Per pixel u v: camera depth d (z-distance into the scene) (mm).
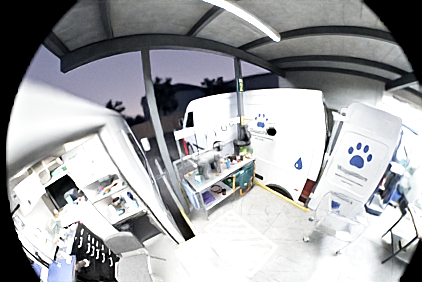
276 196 2137
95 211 854
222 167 1850
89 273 366
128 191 1563
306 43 929
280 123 1706
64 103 122
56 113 91
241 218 1817
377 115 453
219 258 1240
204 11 551
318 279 646
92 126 336
